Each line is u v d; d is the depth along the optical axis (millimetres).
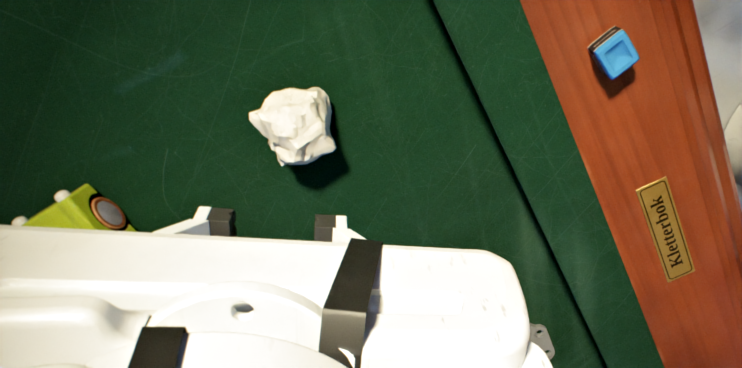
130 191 445
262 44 399
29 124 411
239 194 456
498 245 507
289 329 169
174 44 393
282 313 165
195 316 159
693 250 483
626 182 442
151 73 401
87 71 396
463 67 422
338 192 464
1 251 178
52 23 379
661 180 443
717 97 654
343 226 258
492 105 399
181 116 419
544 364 201
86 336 146
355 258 208
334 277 201
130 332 155
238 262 198
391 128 440
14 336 142
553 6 368
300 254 210
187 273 187
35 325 142
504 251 511
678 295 508
